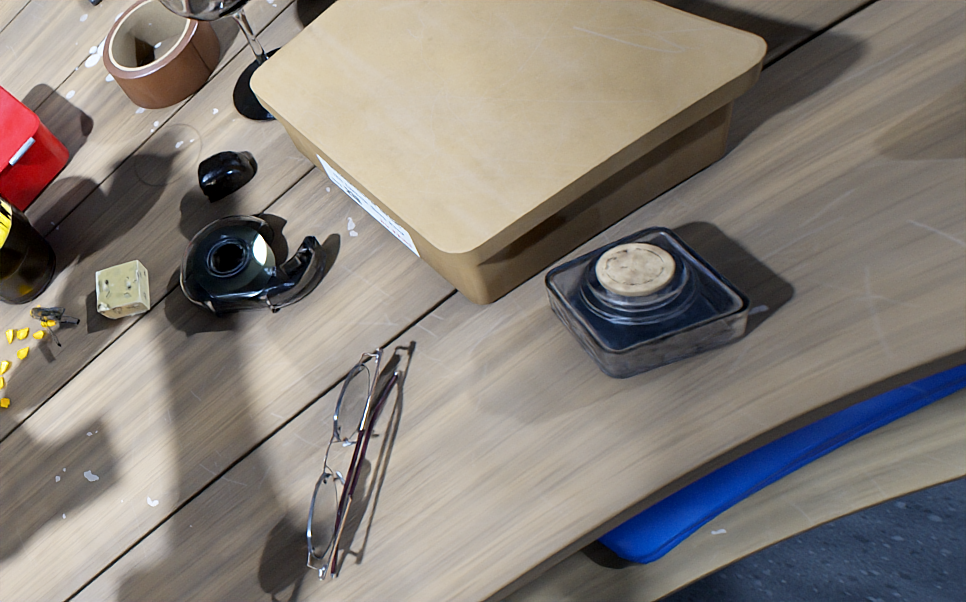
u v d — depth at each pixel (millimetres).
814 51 464
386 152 472
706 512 836
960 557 931
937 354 398
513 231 425
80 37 813
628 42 424
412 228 448
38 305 698
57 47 828
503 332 482
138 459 583
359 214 563
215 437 556
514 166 428
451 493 464
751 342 423
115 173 711
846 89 451
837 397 404
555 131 424
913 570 936
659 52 414
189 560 533
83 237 702
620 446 431
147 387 603
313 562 490
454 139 452
